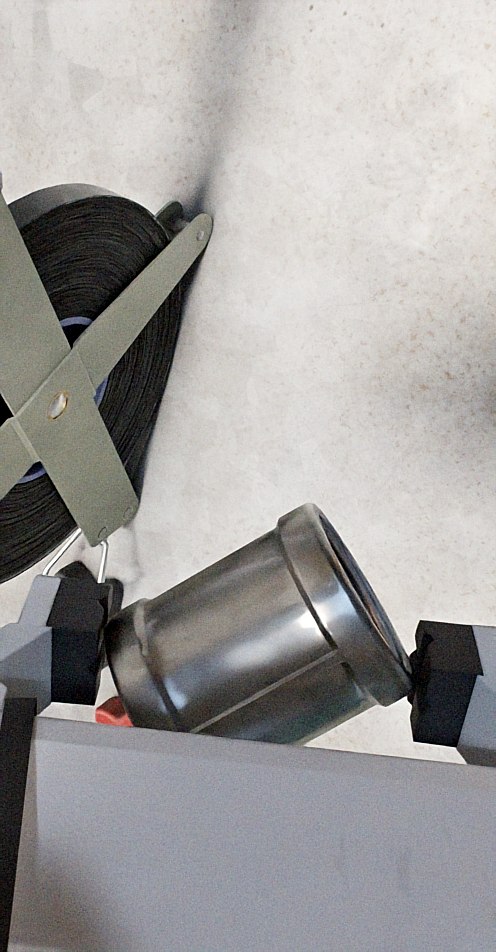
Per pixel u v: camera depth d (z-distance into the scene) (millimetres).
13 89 378
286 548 178
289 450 362
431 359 325
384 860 133
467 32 291
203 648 176
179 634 179
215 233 352
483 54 290
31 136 380
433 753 369
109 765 141
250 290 351
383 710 375
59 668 185
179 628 180
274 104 327
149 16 340
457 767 149
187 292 365
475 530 335
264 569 179
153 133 353
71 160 374
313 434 355
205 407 375
